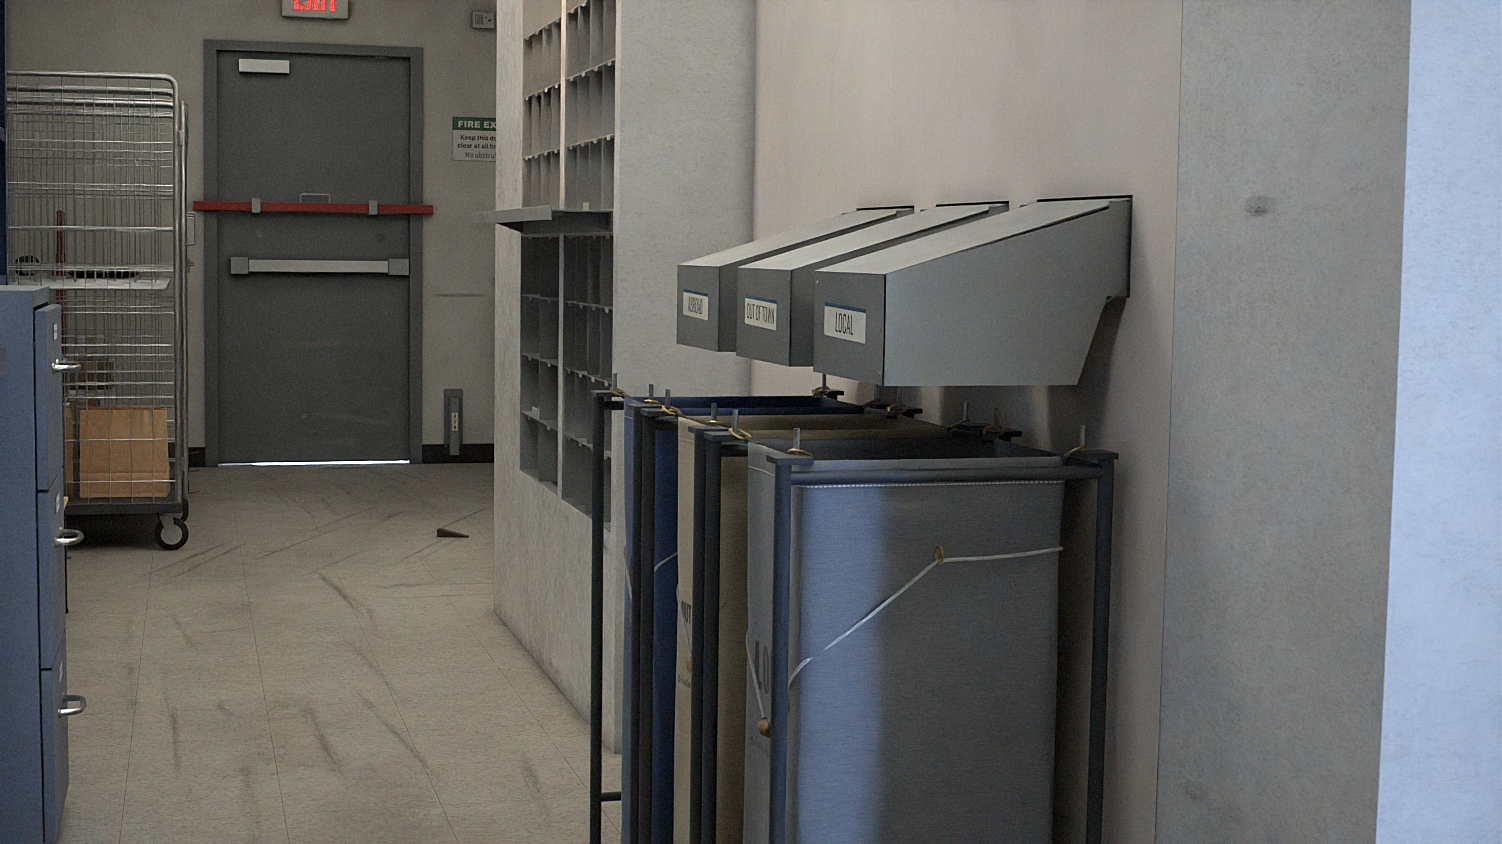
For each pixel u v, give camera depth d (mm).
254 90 9533
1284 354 2184
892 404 3214
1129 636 2553
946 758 2557
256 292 9617
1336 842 2087
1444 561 2012
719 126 4202
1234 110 2283
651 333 4199
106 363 9042
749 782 2712
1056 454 2599
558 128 4946
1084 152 2670
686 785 3058
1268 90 2210
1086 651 2677
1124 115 2554
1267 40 2211
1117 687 2587
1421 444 1992
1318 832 2121
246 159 9550
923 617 2533
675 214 4191
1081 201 2661
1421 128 1961
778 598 2418
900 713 2534
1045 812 2597
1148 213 2493
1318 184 2114
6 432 3299
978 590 2554
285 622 5669
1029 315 2514
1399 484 1988
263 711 4580
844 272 2605
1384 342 1998
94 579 6329
